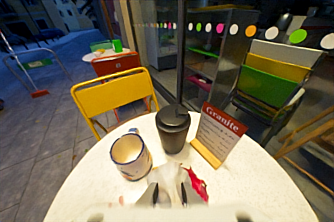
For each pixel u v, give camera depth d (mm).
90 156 307
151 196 92
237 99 954
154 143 336
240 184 240
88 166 285
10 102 1899
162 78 2344
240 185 238
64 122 1428
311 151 970
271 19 4749
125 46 2210
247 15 680
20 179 874
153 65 2717
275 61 542
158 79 2316
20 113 1619
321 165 865
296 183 785
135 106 1639
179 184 126
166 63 2618
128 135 256
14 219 668
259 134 1164
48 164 984
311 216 185
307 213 189
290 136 855
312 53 423
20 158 1029
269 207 203
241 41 799
